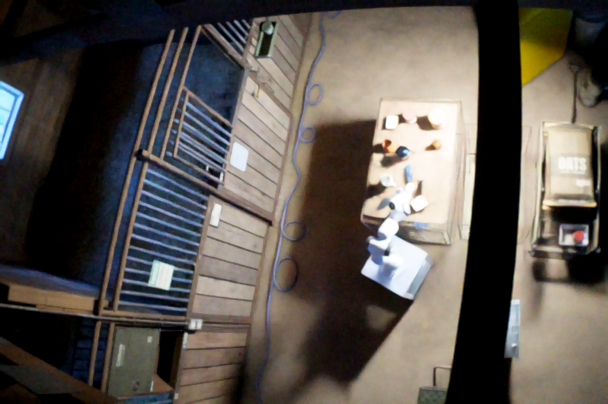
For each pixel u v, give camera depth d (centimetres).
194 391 389.4
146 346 328.0
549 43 403.6
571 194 340.5
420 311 429.7
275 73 501.7
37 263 587.0
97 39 155.7
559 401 356.2
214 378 421.1
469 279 75.1
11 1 498.3
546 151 386.7
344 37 549.5
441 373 405.0
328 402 433.8
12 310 541.7
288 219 506.7
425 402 336.7
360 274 461.4
